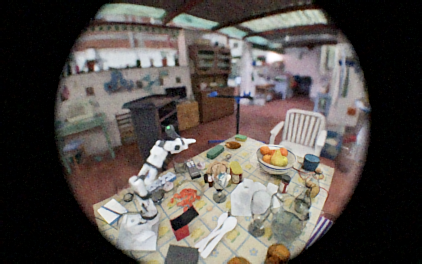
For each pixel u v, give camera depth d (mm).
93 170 1958
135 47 6773
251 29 4177
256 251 430
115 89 2331
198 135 3072
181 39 3275
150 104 1605
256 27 4015
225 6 2624
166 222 551
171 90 3066
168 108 2270
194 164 894
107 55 5966
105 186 1664
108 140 2195
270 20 3283
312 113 1609
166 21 2842
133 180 438
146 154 1944
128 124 2795
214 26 3823
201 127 3504
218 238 473
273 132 1555
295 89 7815
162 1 2279
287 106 5157
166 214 588
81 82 2068
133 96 2743
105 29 2191
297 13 2711
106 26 2186
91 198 1447
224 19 3356
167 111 2140
